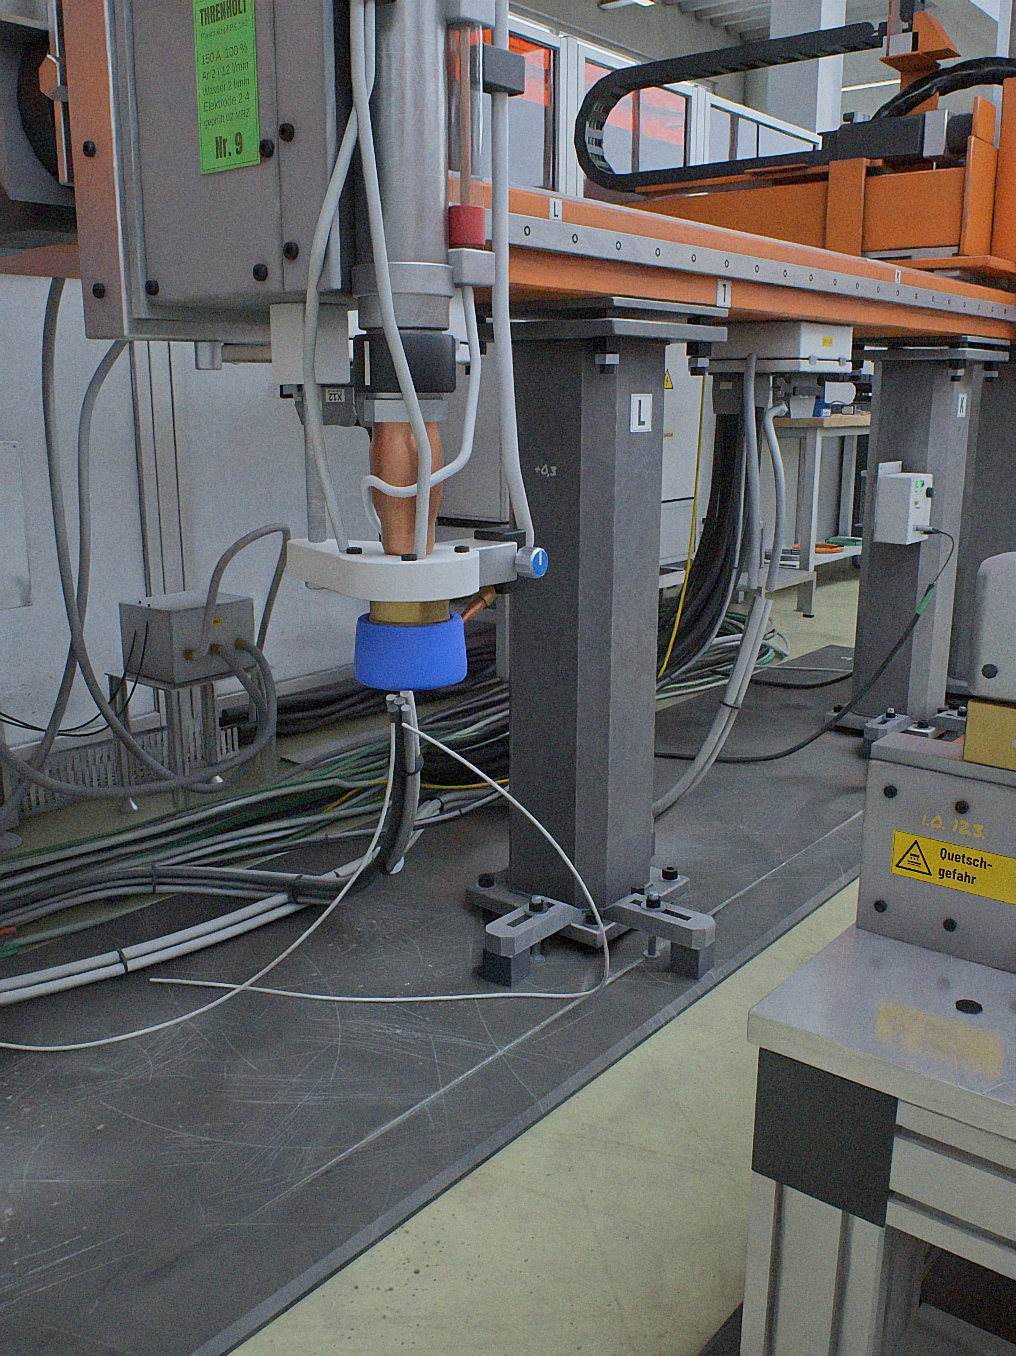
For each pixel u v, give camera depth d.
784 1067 0.804
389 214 0.533
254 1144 1.512
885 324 2.499
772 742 3.240
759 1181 0.836
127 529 3.084
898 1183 0.768
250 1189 1.425
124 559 3.091
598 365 1.842
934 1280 1.274
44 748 2.347
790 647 4.518
